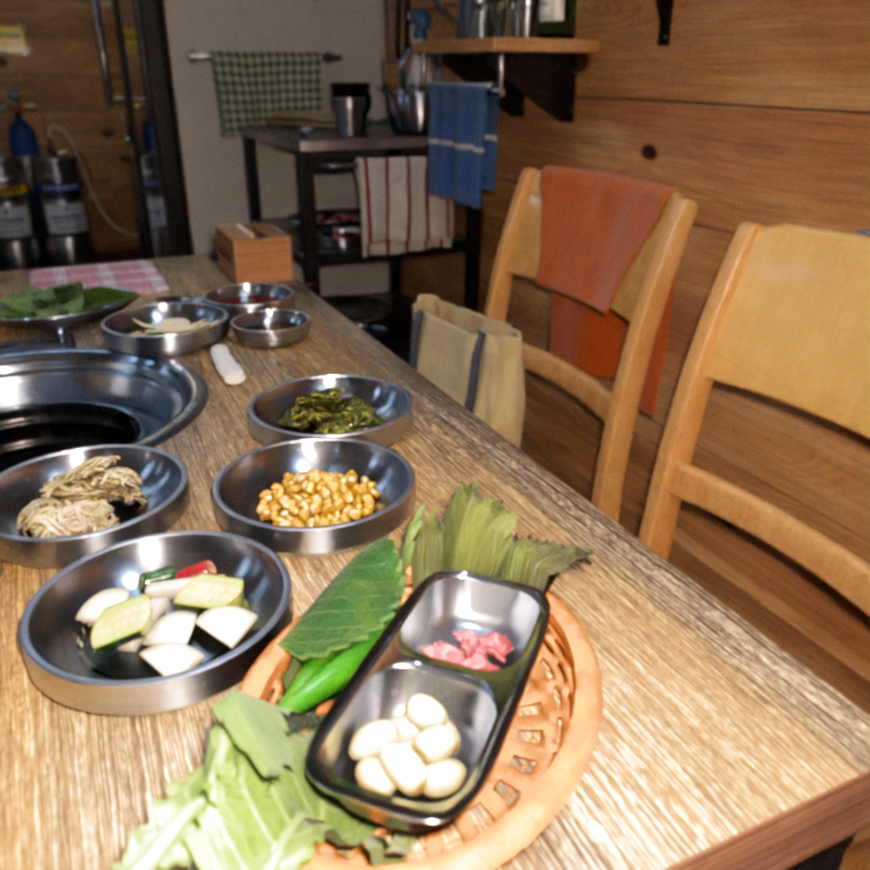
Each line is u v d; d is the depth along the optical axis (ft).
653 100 4.460
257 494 1.873
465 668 1.144
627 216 3.952
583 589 1.574
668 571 1.631
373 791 0.935
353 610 1.283
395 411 2.285
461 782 1.019
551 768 1.048
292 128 6.562
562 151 5.240
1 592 1.558
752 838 1.086
